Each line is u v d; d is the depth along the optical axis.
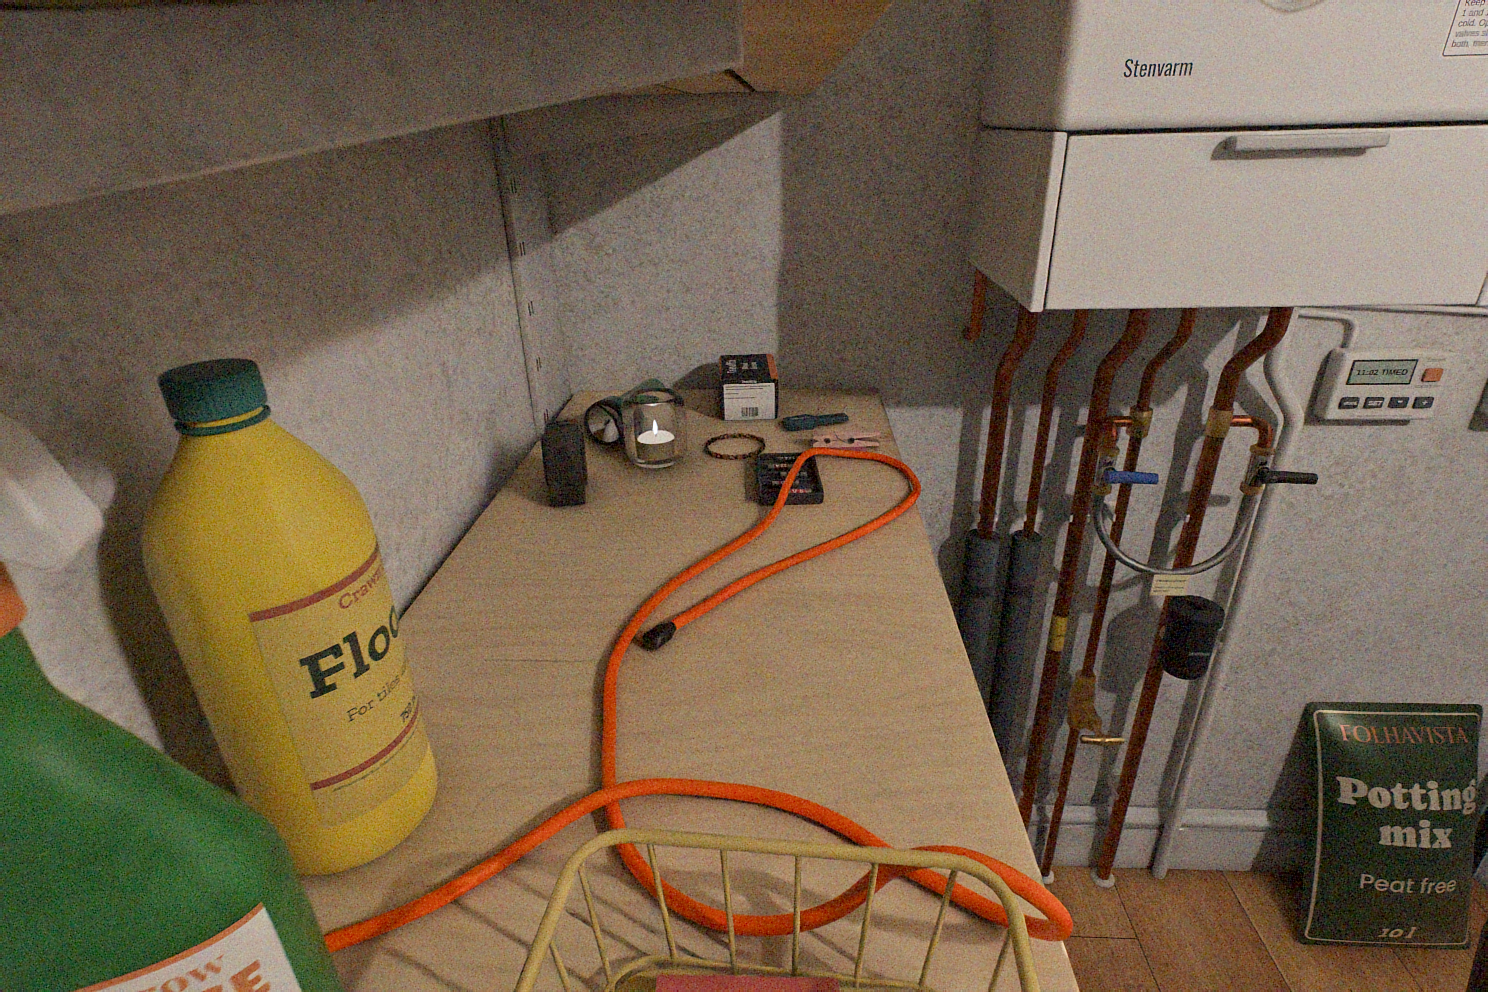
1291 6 0.597
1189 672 1.077
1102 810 1.343
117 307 0.346
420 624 0.564
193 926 0.238
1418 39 0.602
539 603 0.585
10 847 0.213
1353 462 1.055
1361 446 1.045
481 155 0.758
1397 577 1.127
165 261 0.373
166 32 0.161
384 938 0.345
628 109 0.769
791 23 0.221
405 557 0.608
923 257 0.970
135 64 0.164
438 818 0.405
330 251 0.508
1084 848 1.371
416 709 0.392
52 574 0.316
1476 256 0.667
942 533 1.136
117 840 0.226
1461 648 1.173
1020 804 1.300
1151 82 0.624
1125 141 0.643
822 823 0.392
